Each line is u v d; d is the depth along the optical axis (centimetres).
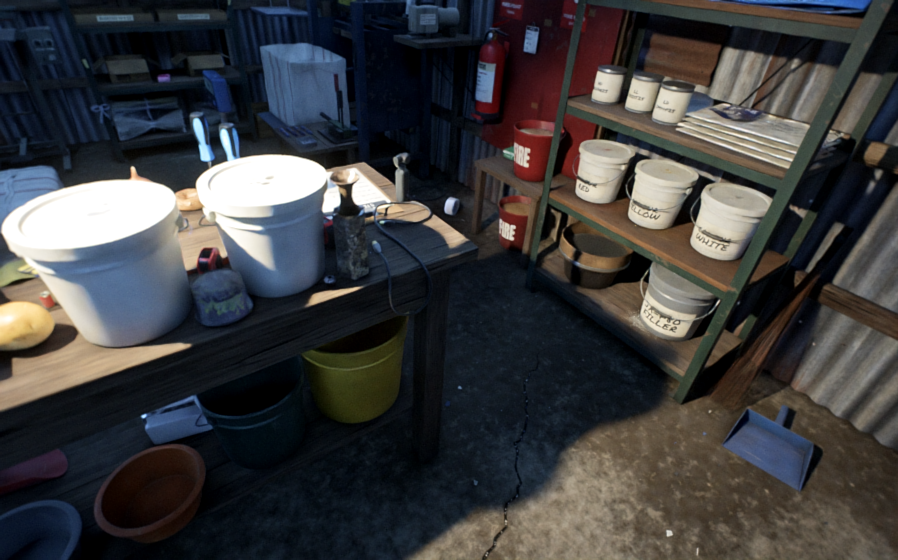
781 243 180.1
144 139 343.0
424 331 122.1
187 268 96.8
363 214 89.5
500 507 144.6
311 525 137.2
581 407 178.3
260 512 139.5
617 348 206.4
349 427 139.8
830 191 151.9
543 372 192.2
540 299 232.6
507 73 261.2
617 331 198.2
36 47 294.1
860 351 168.9
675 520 144.2
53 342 77.7
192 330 81.8
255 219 78.5
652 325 192.3
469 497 146.7
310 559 129.6
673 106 158.2
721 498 150.9
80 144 364.7
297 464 129.1
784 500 151.5
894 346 159.9
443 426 167.9
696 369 171.5
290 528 136.1
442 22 262.3
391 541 134.7
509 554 133.5
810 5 119.4
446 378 186.7
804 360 186.7
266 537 133.8
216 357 88.6
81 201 75.2
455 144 326.0
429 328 120.8
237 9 378.1
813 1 114.6
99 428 82.0
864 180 154.4
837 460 165.0
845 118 152.8
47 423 76.2
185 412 129.2
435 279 112.6
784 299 186.0
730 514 146.7
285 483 147.3
